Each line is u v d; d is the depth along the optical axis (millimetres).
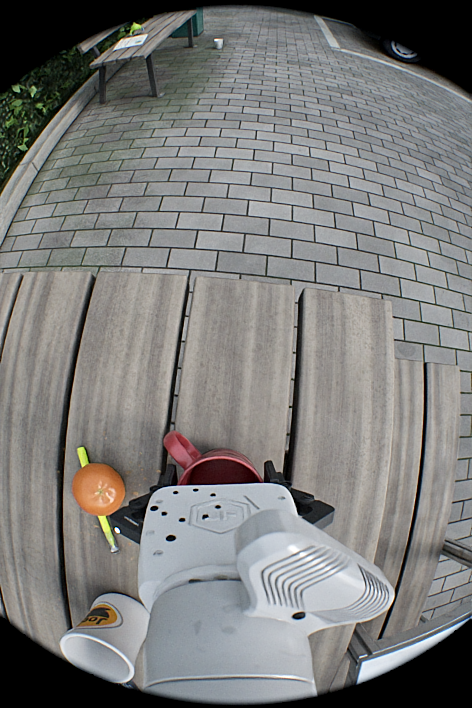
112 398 367
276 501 191
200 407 368
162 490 206
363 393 376
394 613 536
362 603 91
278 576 87
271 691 52
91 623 218
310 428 365
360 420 368
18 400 361
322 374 381
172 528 161
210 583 107
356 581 90
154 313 394
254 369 380
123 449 353
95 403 365
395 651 259
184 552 140
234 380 376
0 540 307
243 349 385
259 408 369
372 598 91
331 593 89
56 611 285
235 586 105
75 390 368
